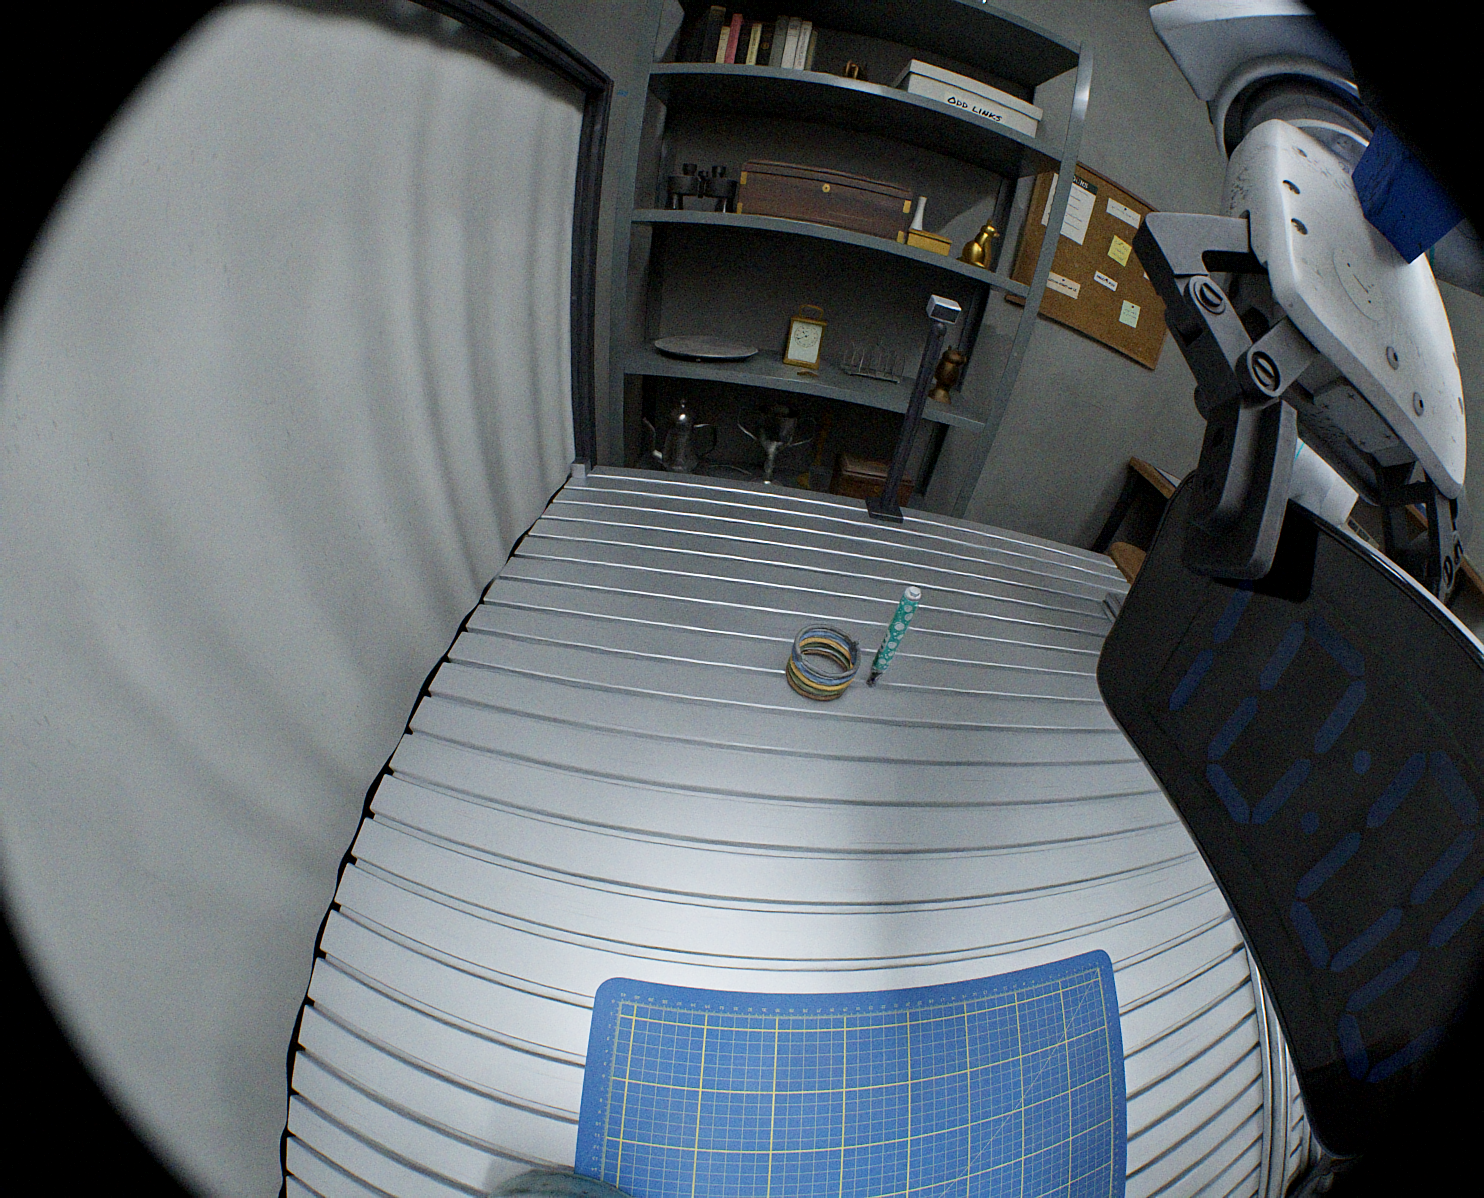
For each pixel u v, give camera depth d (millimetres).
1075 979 260
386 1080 138
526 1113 160
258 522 175
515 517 584
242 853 146
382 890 251
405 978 207
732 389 1306
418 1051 168
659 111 725
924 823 381
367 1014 172
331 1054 131
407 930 236
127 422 59
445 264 286
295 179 95
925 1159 156
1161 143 520
